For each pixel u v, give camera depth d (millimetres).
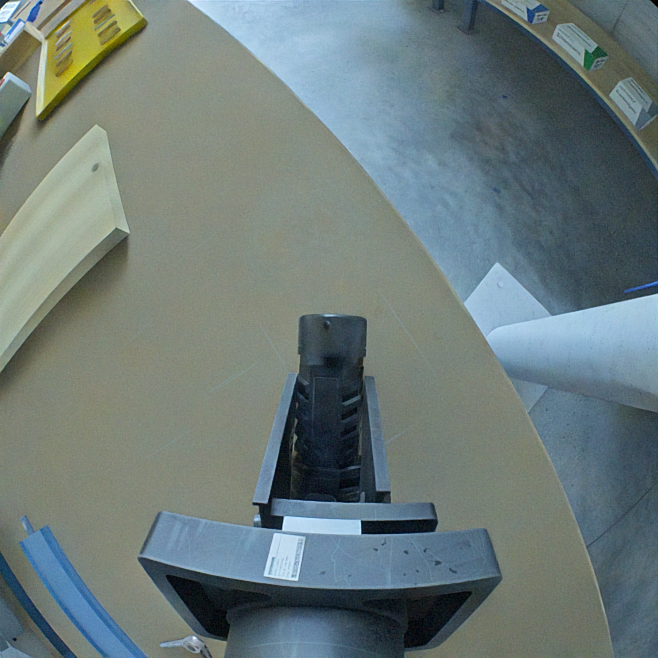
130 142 212
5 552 244
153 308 200
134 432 200
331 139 186
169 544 76
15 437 228
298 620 69
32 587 234
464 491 167
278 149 191
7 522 237
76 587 205
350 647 62
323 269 184
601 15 632
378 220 180
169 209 201
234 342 190
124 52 227
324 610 72
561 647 143
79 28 258
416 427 173
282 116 192
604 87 687
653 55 548
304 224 186
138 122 212
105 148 209
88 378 208
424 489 171
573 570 150
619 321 330
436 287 174
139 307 202
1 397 233
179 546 76
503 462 165
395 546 81
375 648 64
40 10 363
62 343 215
